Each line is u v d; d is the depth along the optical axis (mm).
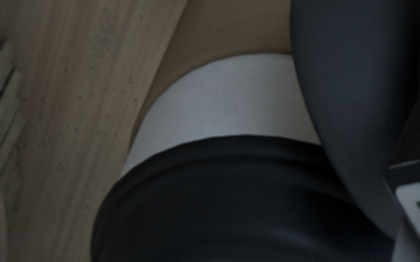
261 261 122
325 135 107
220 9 155
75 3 238
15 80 256
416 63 109
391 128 106
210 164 125
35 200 296
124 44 245
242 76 139
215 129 130
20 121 268
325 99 107
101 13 239
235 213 122
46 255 315
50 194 292
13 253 318
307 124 129
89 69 253
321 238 120
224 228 121
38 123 271
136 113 261
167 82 150
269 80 137
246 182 124
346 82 106
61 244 309
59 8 240
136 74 251
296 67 110
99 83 256
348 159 106
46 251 314
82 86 258
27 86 262
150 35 241
